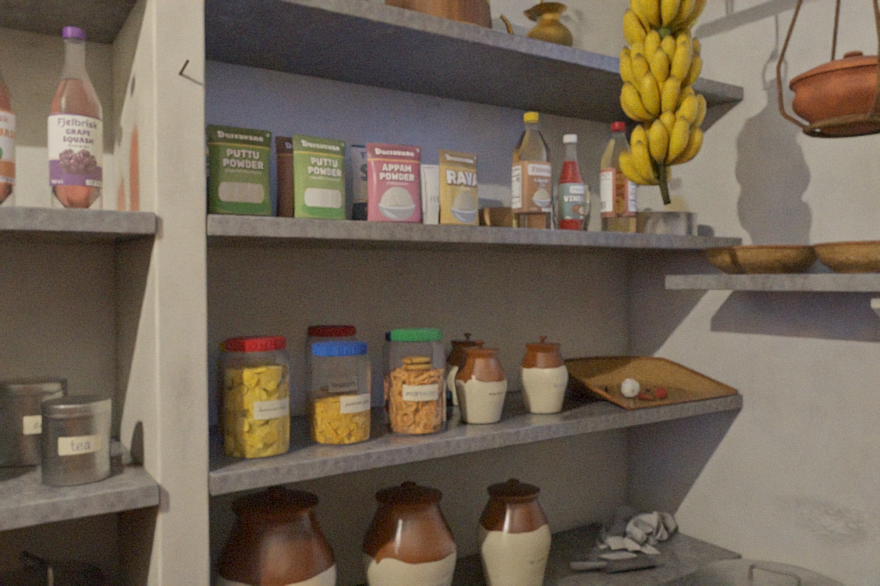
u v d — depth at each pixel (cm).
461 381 154.5
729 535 195.8
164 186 112.2
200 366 115.5
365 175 161.6
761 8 186.0
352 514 173.8
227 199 126.7
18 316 135.4
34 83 136.5
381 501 150.8
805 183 176.7
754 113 188.0
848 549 169.1
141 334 121.8
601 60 161.6
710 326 200.1
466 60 154.6
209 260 154.6
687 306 206.4
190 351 114.6
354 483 174.0
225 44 143.3
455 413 166.8
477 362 154.1
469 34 141.9
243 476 118.2
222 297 156.2
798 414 178.9
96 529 143.1
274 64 156.8
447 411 169.3
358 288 174.0
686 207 206.3
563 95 184.8
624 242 166.7
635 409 169.7
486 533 166.2
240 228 117.8
